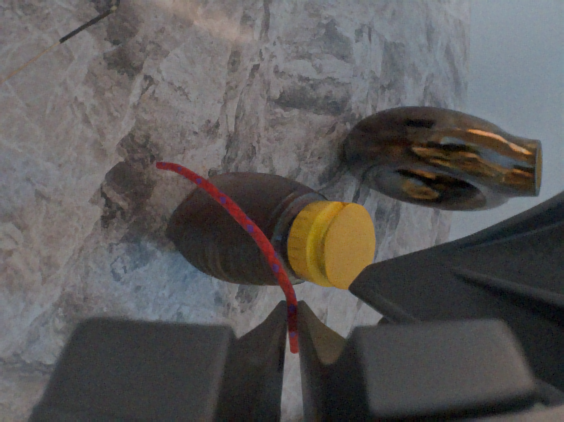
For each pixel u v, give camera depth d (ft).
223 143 0.857
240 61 0.865
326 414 0.174
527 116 1.713
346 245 0.476
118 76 0.661
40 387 0.588
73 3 0.572
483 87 1.946
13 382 0.550
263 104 0.931
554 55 1.616
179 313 0.812
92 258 0.662
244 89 0.884
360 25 1.203
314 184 1.101
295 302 0.433
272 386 0.253
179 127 0.771
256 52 0.897
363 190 1.292
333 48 1.109
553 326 0.225
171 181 0.772
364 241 0.509
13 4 0.496
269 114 0.949
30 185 0.567
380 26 1.295
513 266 0.280
